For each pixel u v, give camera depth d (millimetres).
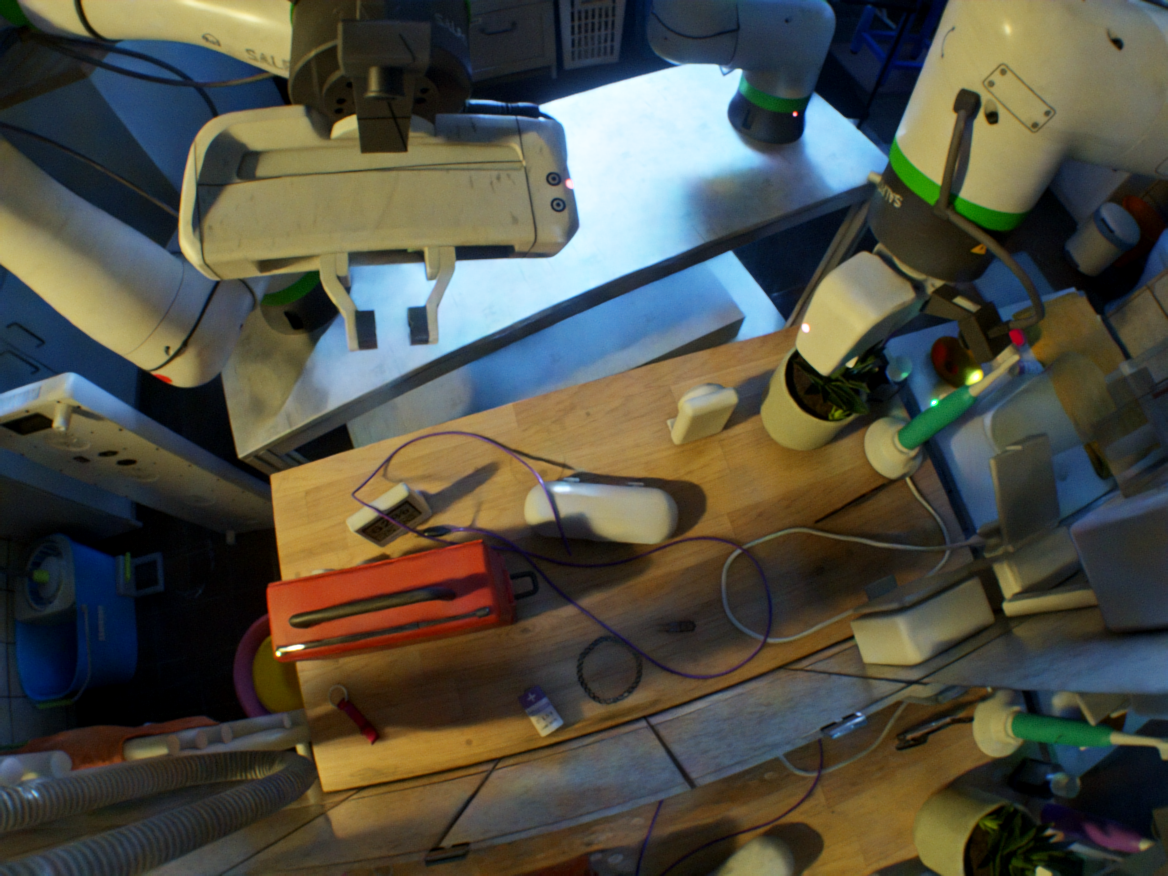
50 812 207
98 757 375
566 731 506
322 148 229
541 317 768
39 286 372
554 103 925
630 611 549
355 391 712
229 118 203
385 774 490
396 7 206
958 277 310
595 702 516
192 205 204
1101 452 611
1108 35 170
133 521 1391
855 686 338
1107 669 166
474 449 619
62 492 1109
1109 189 1565
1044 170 229
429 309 254
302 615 403
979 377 659
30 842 337
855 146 878
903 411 622
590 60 2113
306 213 225
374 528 527
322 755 496
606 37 2022
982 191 252
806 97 797
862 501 583
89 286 396
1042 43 177
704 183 836
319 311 734
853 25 2338
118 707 1223
